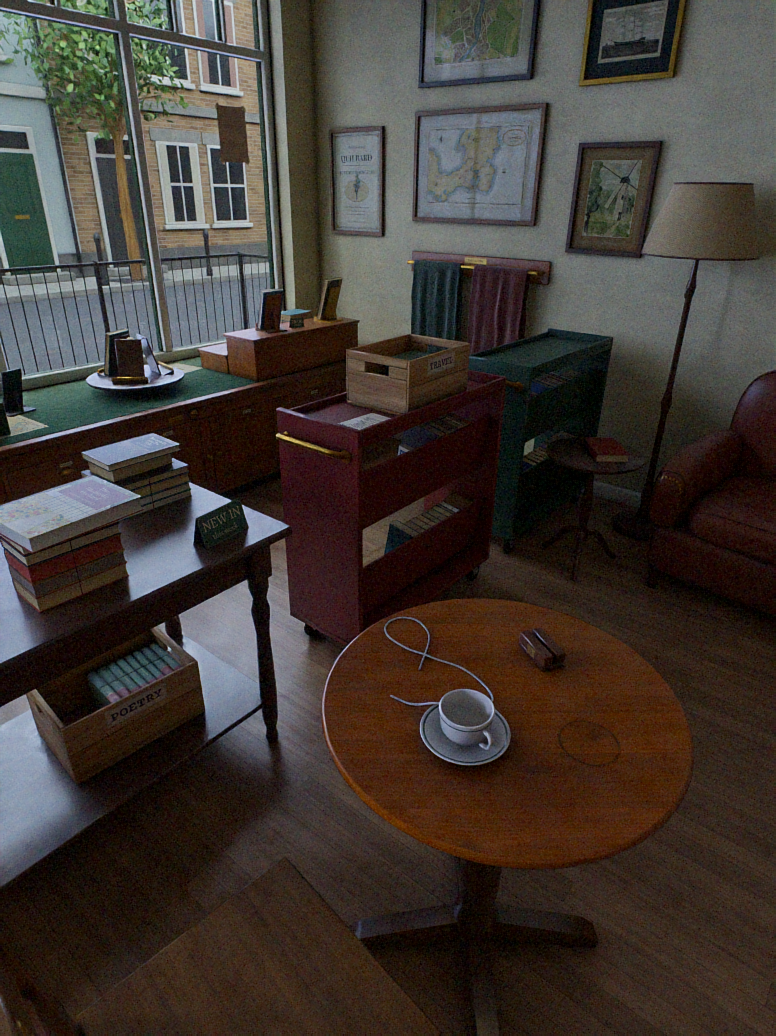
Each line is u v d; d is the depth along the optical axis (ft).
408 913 4.908
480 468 8.963
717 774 6.444
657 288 10.512
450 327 12.830
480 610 4.696
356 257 14.126
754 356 9.974
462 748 3.496
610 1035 4.421
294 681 7.572
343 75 12.790
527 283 11.637
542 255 11.518
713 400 10.560
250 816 5.926
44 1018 2.665
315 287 14.968
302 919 3.593
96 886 5.309
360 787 3.280
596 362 11.027
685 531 8.801
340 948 3.458
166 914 5.113
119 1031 3.102
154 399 10.654
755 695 7.481
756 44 8.694
